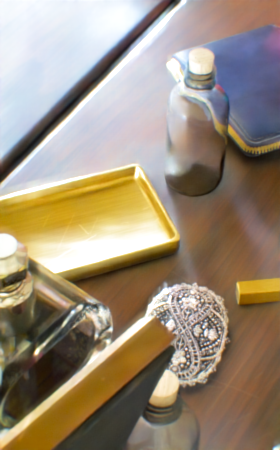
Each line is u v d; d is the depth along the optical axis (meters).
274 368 0.643
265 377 0.639
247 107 0.773
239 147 0.766
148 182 0.729
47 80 0.820
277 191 0.744
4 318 0.554
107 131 0.782
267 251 0.707
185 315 0.658
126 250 0.701
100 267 0.684
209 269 0.695
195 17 0.878
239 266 0.698
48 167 0.756
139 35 0.869
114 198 0.732
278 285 0.674
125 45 0.856
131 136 0.779
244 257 0.703
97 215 0.721
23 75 0.824
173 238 0.695
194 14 0.881
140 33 0.870
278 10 0.887
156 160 0.763
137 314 0.669
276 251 0.707
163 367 0.397
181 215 0.727
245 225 0.722
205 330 0.650
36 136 0.784
